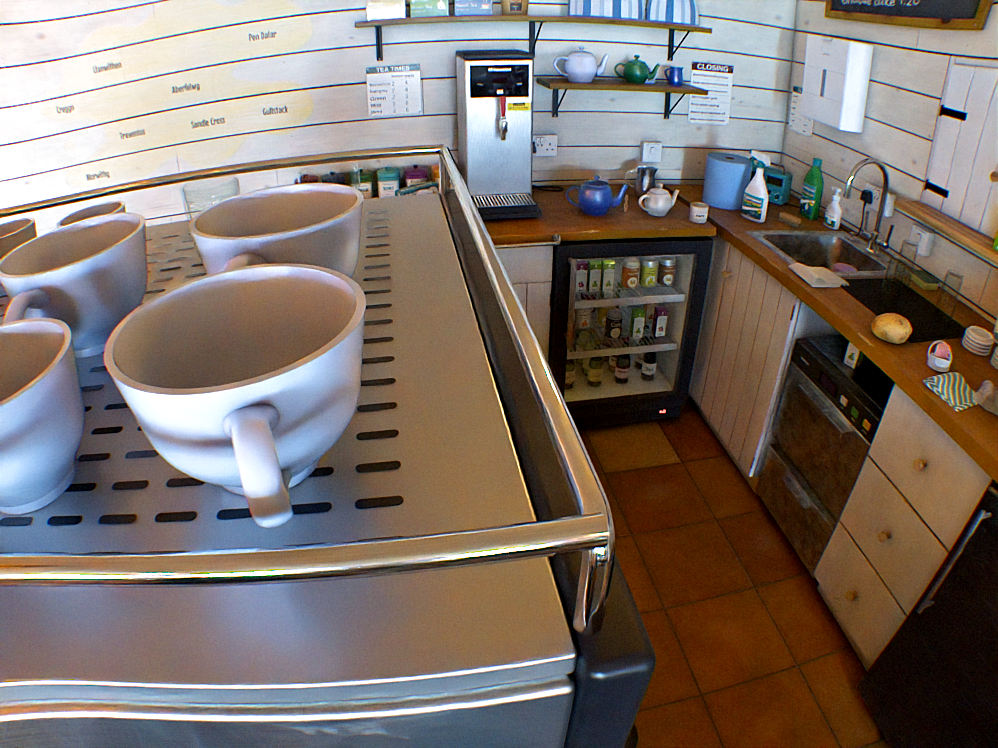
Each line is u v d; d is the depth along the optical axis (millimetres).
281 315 276
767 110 2542
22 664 161
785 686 1550
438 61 2240
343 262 344
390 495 245
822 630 1705
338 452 267
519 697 184
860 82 1958
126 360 219
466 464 261
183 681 166
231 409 189
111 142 2126
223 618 189
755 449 2139
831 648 1641
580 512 172
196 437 194
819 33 2182
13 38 1815
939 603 1168
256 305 273
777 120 2574
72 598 187
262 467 172
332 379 212
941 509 1221
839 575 1641
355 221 341
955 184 1635
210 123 2190
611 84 2197
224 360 274
